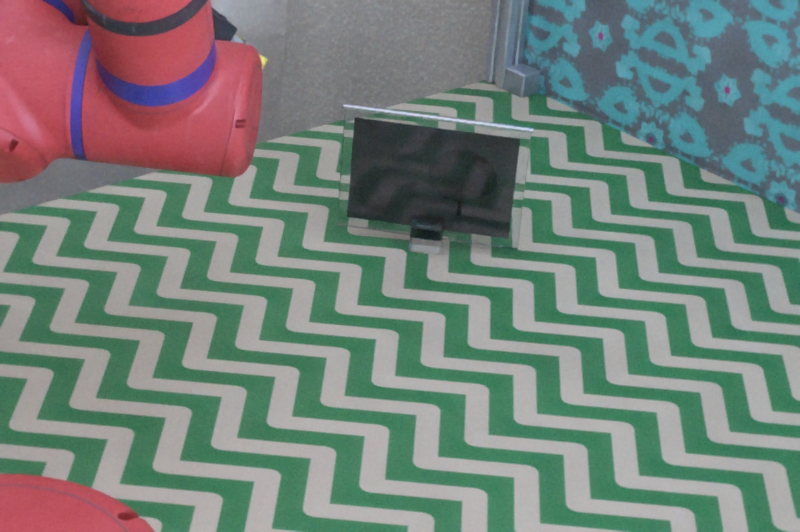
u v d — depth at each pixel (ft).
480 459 5.184
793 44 6.512
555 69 7.337
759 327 5.943
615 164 6.911
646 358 5.724
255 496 4.953
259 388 5.409
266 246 6.155
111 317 5.688
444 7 7.962
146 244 6.103
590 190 6.705
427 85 8.156
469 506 4.989
